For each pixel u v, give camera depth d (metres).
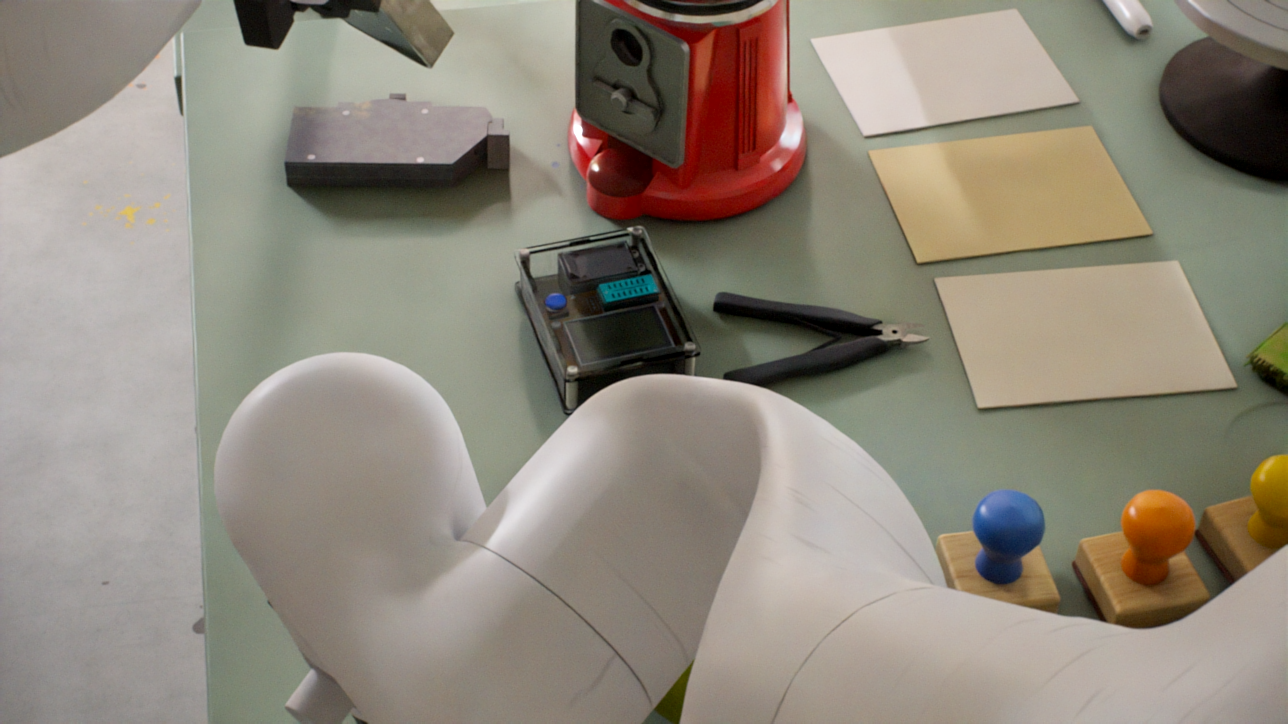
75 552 2.143
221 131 1.273
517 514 0.574
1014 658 0.385
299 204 1.225
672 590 0.567
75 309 2.405
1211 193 1.252
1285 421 1.116
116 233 2.502
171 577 2.123
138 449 2.249
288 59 1.328
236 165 1.250
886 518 0.499
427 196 1.233
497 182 1.244
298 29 1.351
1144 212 1.238
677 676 0.586
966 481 1.079
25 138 0.484
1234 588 0.389
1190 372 1.138
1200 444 1.102
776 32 1.179
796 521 0.480
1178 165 1.271
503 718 0.545
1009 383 1.129
